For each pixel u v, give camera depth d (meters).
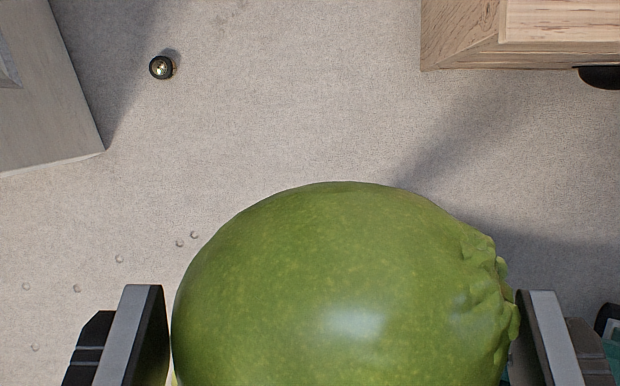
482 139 1.216
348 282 0.151
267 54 1.223
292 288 0.153
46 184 1.264
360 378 0.149
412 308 0.150
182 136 1.244
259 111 1.233
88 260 1.273
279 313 0.152
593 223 1.219
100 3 1.231
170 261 1.265
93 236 1.268
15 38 1.051
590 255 1.224
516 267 1.233
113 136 1.250
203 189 1.250
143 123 1.245
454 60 0.867
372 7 1.207
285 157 1.237
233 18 1.221
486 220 1.228
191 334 0.164
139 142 1.249
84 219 1.266
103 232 1.266
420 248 0.156
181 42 1.229
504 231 1.228
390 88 1.217
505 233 1.228
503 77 1.205
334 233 0.157
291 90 1.226
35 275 1.280
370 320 0.149
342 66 1.218
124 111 1.245
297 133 1.232
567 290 1.231
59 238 1.272
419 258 0.155
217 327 0.159
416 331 0.150
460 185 1.225
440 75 1.211
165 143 1.246
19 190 1.268
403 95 1.217
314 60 1.220
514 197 1.222
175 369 0.174
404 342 0.149
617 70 1.002
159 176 1.252
